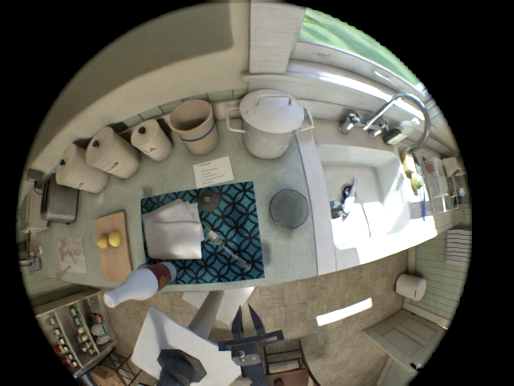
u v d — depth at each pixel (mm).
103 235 474
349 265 494
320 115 491
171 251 477
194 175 511
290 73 309
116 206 511
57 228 514
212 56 245
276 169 509
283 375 918
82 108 229
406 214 520
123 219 490
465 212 462
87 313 1201
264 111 322
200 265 499
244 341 295
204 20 128
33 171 276
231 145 514
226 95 409
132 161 468
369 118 406
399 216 573
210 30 160
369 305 1367
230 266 498
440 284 767
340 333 1360
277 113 320
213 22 138
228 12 113
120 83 230
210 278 497
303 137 513
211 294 1176
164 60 218
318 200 503
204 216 504
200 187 508
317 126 515
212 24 143
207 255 500
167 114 430
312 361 1348
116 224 490
